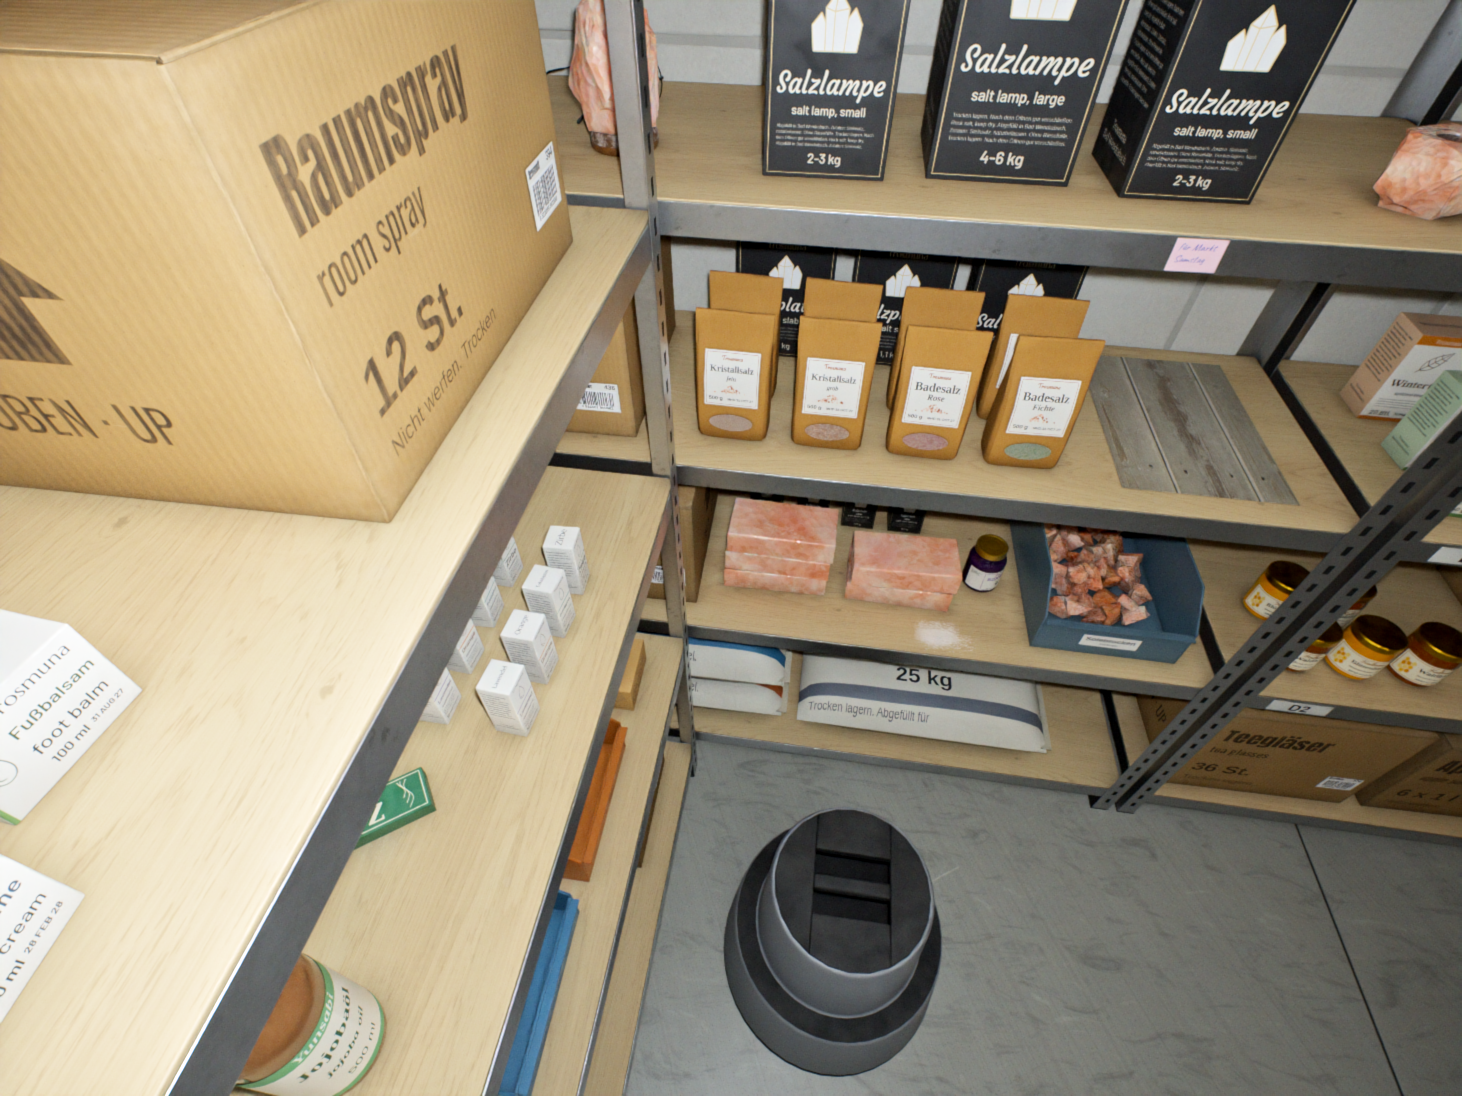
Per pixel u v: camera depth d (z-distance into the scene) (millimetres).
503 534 463
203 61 271
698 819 1614
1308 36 662
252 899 284
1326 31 657
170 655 363
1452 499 898
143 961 269
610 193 780
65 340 353
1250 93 699
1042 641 1301
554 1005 921
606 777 1061
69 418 394
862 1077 1293
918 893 1133
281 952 293
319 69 332
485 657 816
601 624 849
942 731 1581
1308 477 1041
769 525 1317
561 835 678
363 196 373
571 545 821
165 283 321
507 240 547
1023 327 1023
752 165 841
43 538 418
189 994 261
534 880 650
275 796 313
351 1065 521
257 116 299
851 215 755
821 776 1687
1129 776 1509
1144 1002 1376
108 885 287
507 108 525
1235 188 761
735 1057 1312
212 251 306
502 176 528
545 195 610
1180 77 696
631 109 684
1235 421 1130
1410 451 1041
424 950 610
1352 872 1545
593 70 787
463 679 795
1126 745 1639
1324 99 991
